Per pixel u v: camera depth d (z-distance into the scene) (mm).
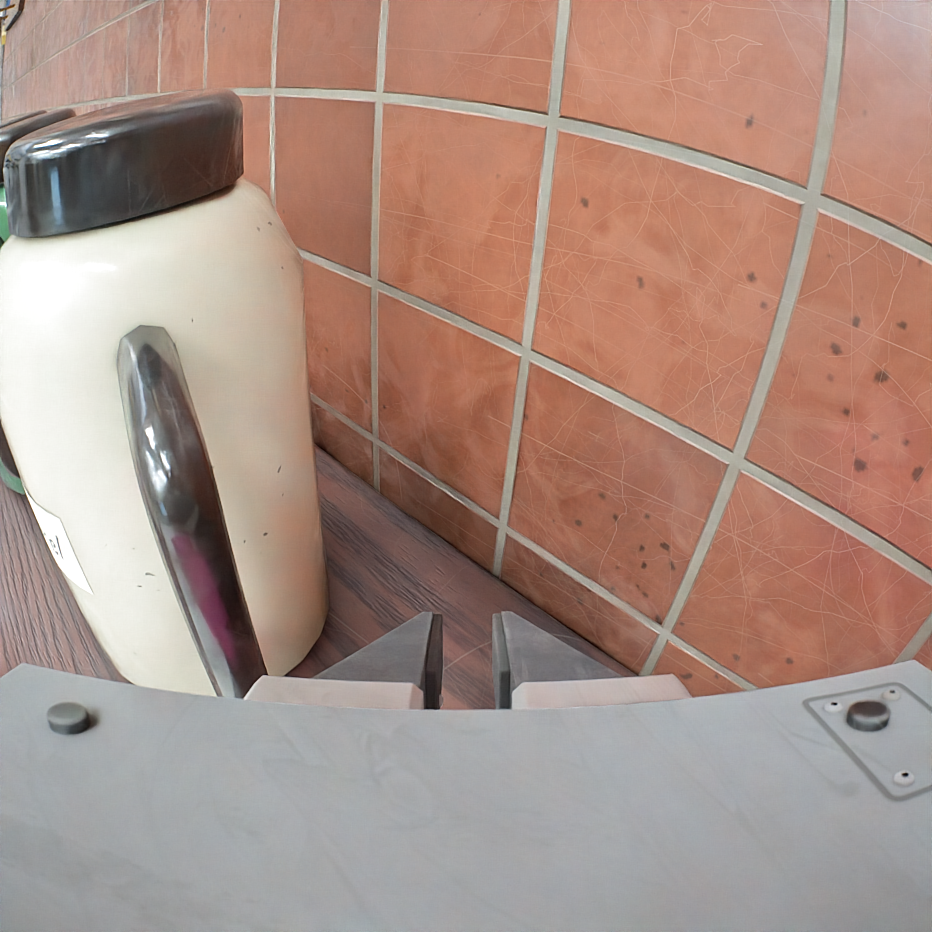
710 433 169
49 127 117
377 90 196
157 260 119
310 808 52
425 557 269
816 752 56
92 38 370
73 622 219
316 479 207
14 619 213
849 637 158
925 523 130
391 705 84
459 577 261
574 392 198
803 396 144
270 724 68
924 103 88
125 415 107
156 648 174
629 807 52
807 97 109
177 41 274
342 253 249
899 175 102
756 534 171
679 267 154
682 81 128
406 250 223
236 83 251
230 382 141
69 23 409
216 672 126
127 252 115
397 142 202
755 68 113
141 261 117
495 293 203
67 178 103
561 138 160
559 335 192
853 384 133
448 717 72
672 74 129
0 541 246
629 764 60
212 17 243
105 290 114
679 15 118
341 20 191
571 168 163
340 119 215
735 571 181
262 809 51
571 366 194
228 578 113
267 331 146
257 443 156
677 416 175
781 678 182
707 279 150
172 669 181
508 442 228
